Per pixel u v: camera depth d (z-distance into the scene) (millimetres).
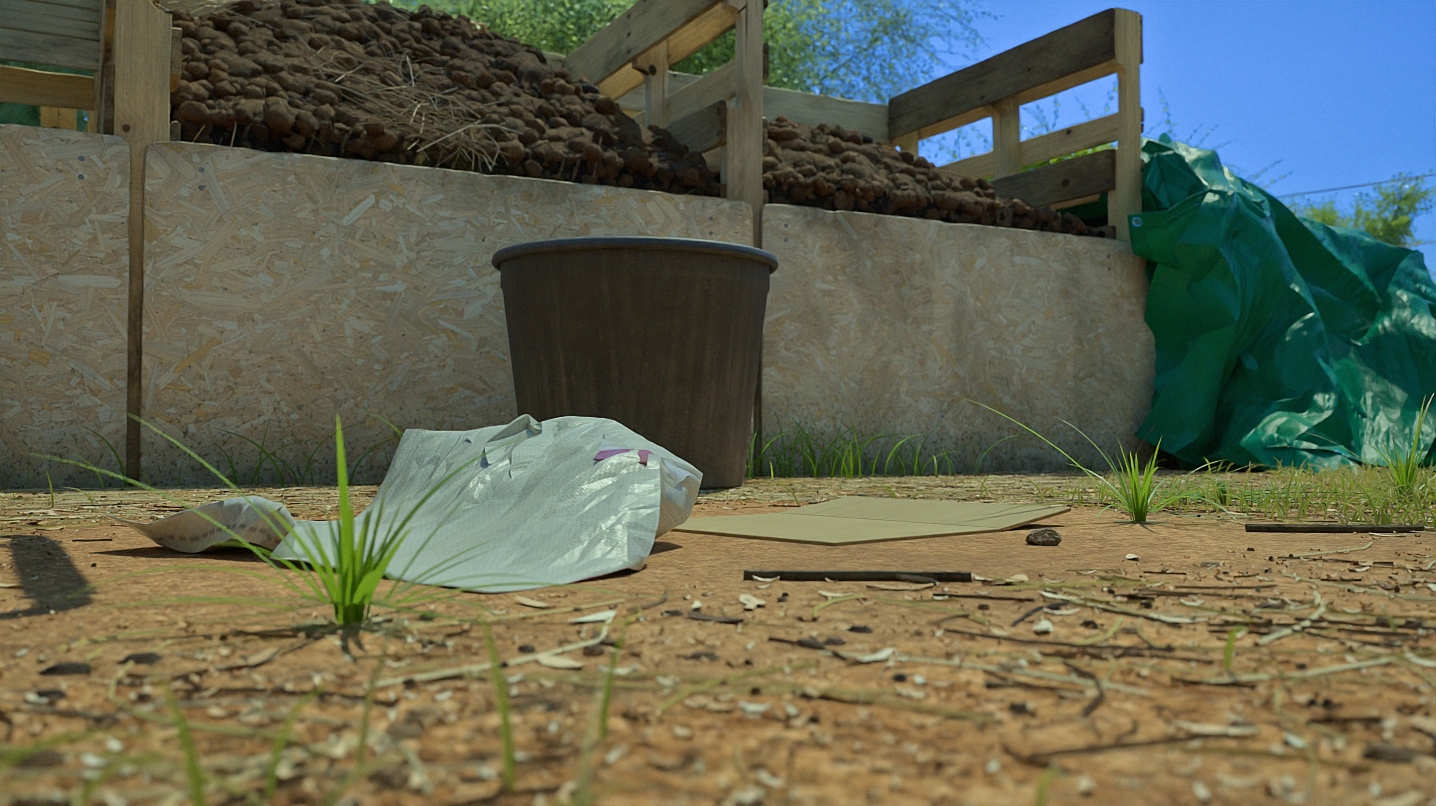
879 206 2910
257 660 477
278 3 2766
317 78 2535
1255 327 3248
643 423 1928
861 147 3137
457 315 2376
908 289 2888
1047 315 3090
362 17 2823
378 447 2298
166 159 2140
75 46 2998
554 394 1959
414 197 2344
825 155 3076
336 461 2261
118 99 2119
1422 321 3368
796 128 3177
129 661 474
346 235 2282
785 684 427
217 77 2355
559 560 774
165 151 2140
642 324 1913
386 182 2319
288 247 2232
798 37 12256
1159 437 3146
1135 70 3280
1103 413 3172
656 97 3160
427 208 2355
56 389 2051
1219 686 428
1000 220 3066
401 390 2321
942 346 2931
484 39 2966
